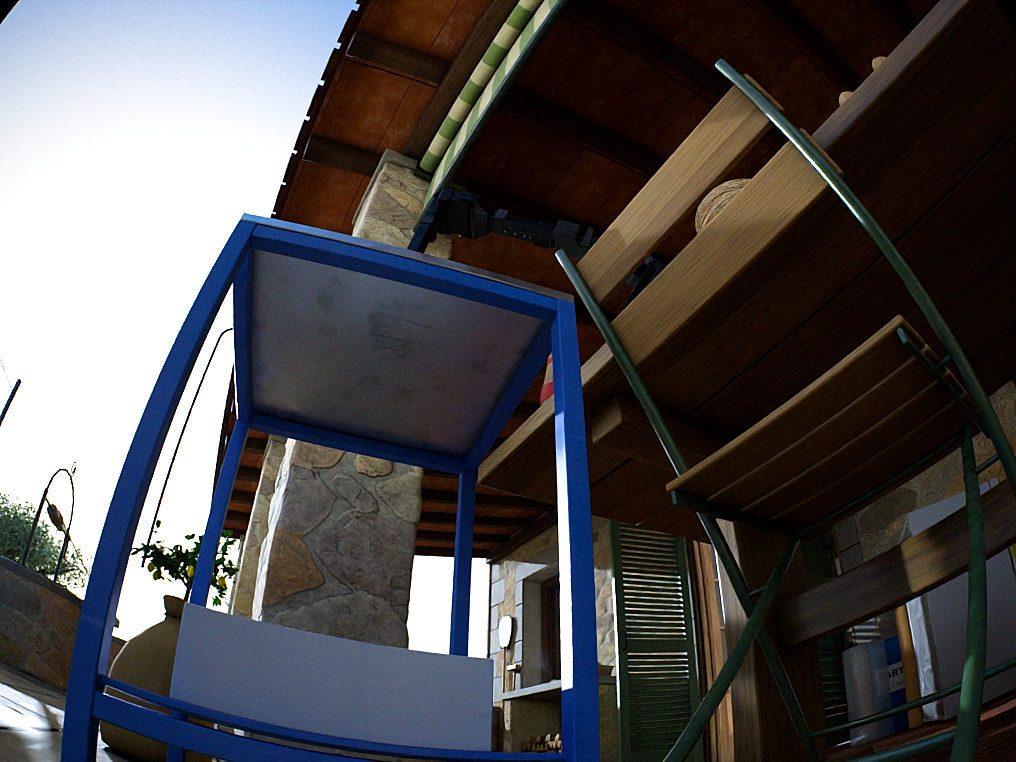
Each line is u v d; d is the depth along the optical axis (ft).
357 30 6.069
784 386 2.993
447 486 18.214
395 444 3.496
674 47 6.685
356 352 2.826
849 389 1.658
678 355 2.818
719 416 3.231
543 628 20.239
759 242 2.051
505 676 19.778
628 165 8.723
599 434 3.095
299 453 4.294
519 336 2.723
